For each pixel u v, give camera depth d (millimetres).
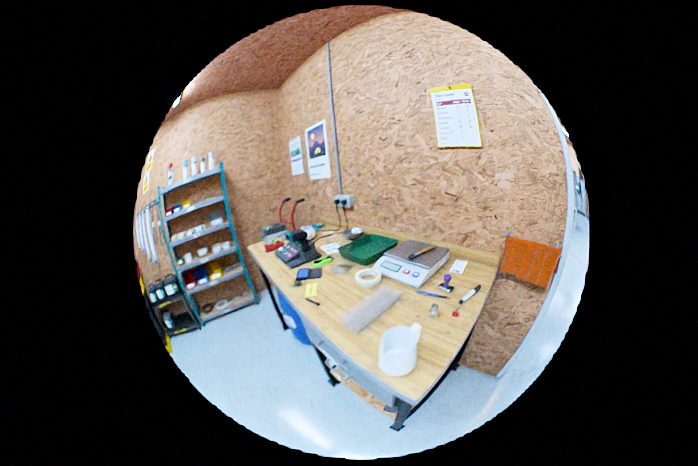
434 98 718
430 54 599
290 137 1875
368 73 923
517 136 513
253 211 2089
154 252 1045
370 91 975
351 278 834
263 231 1331
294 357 1294
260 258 1117
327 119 1344
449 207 886
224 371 954
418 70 705
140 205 746
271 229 1329
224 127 1561
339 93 1160
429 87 717
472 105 601
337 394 961
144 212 867
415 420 669
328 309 643
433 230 994
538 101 300
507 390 562
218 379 820
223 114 1484
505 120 525
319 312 629
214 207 1725
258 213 2140
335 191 1536
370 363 414
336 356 608
